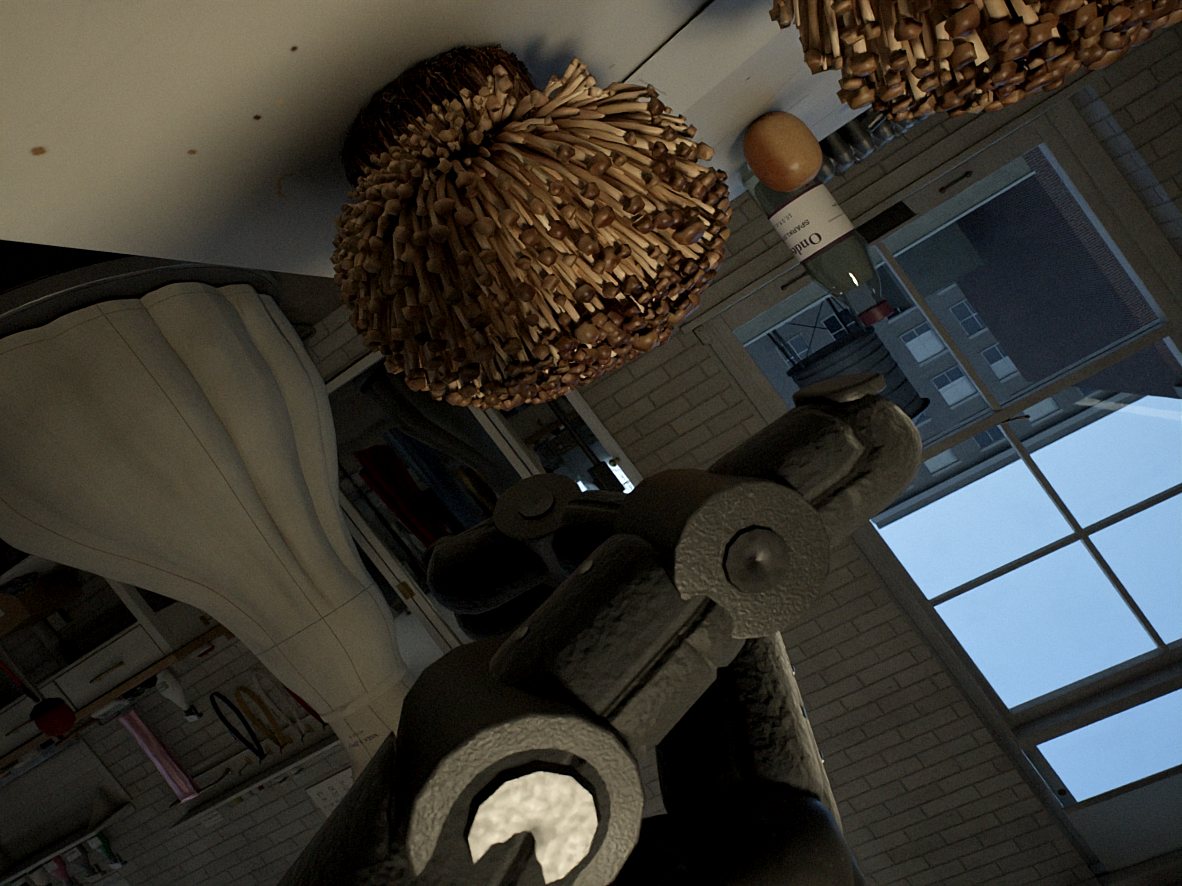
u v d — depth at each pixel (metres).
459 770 0.059
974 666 2.555
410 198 0.208
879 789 2.507
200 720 2.988
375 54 0.207
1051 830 2.424
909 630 2.381
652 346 0.237
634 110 0.222
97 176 0.188
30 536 1.320
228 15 0.163
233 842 3.083
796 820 0.067
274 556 1.426
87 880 3.117
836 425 0.075
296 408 1.496
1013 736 2.506
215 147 0.205
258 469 1.399
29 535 1.319
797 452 0.074
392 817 0.063
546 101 0.194
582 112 0.217
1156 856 2.424
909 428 0.076
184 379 1.294
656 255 0.200
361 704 1.499
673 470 0.084
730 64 0.386
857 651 2.427
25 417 1.195
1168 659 2.432
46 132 0.165
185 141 0.195
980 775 2.432
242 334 1.418
